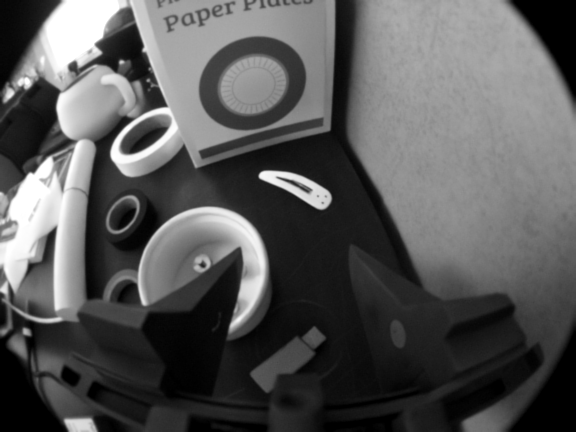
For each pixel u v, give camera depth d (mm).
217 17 132
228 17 135
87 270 192
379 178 232
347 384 137
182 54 148
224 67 171
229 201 224
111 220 206
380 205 246
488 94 77
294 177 221
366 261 103
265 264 140
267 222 210
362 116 228
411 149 165
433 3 78
